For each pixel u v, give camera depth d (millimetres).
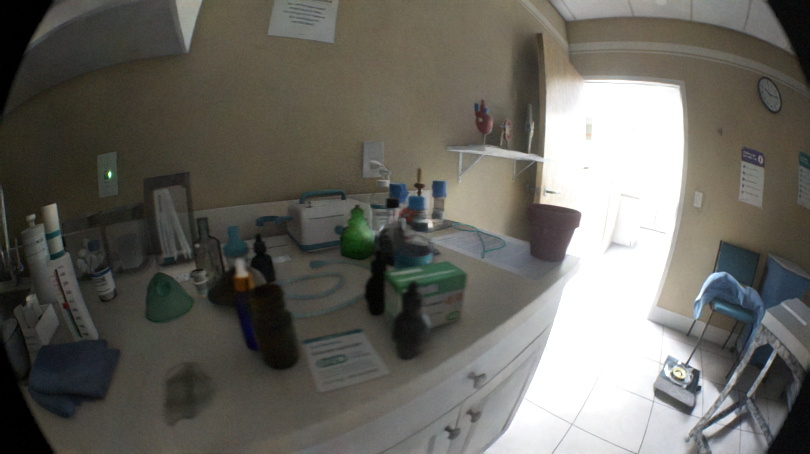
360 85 771
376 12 718
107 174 343
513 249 660
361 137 823
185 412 138
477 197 1273
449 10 902
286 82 625
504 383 534
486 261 575
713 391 564
